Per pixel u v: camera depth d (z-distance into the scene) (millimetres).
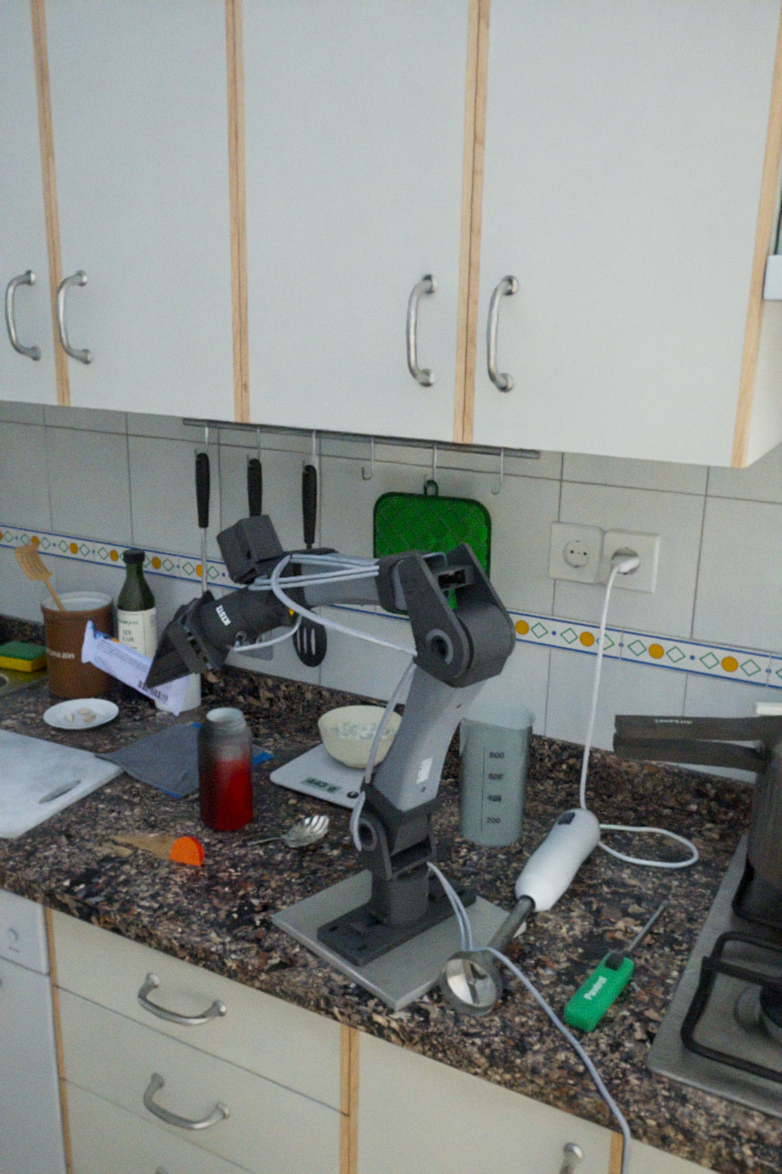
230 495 1741
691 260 987
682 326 1005
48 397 1428
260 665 1796
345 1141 1153
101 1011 1309
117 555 1896
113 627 1861
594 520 1445
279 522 1705
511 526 1508
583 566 1456
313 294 1192
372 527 1621
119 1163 1366
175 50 1204
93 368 1377
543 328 1071
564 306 1055
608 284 1029
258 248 1212
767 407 1086
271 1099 1196
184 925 1183
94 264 1335
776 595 1350
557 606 1502
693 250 984
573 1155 997
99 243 1323
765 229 949
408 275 1130
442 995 1074
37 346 1416
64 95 1296
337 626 1004
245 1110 1222
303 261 1188
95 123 1283
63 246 1353
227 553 1250
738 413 998
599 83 989
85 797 1473
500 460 1442
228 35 1166
